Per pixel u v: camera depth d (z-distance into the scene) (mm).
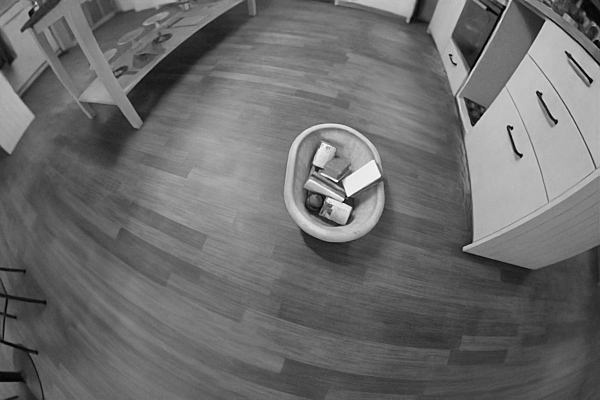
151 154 1002
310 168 958
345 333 684
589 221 315
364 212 799
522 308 664
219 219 862
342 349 657
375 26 1768
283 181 946
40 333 501
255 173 961
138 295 701
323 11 1888
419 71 1413
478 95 1072
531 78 475
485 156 789
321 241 835
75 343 544
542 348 533
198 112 1132
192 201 893
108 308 656
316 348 659
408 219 881
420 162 1016
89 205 860
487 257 791
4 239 679
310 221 746
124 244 790
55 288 641
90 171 953
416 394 555
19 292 561
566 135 330
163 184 926
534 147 481
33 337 470
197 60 1396
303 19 1749
